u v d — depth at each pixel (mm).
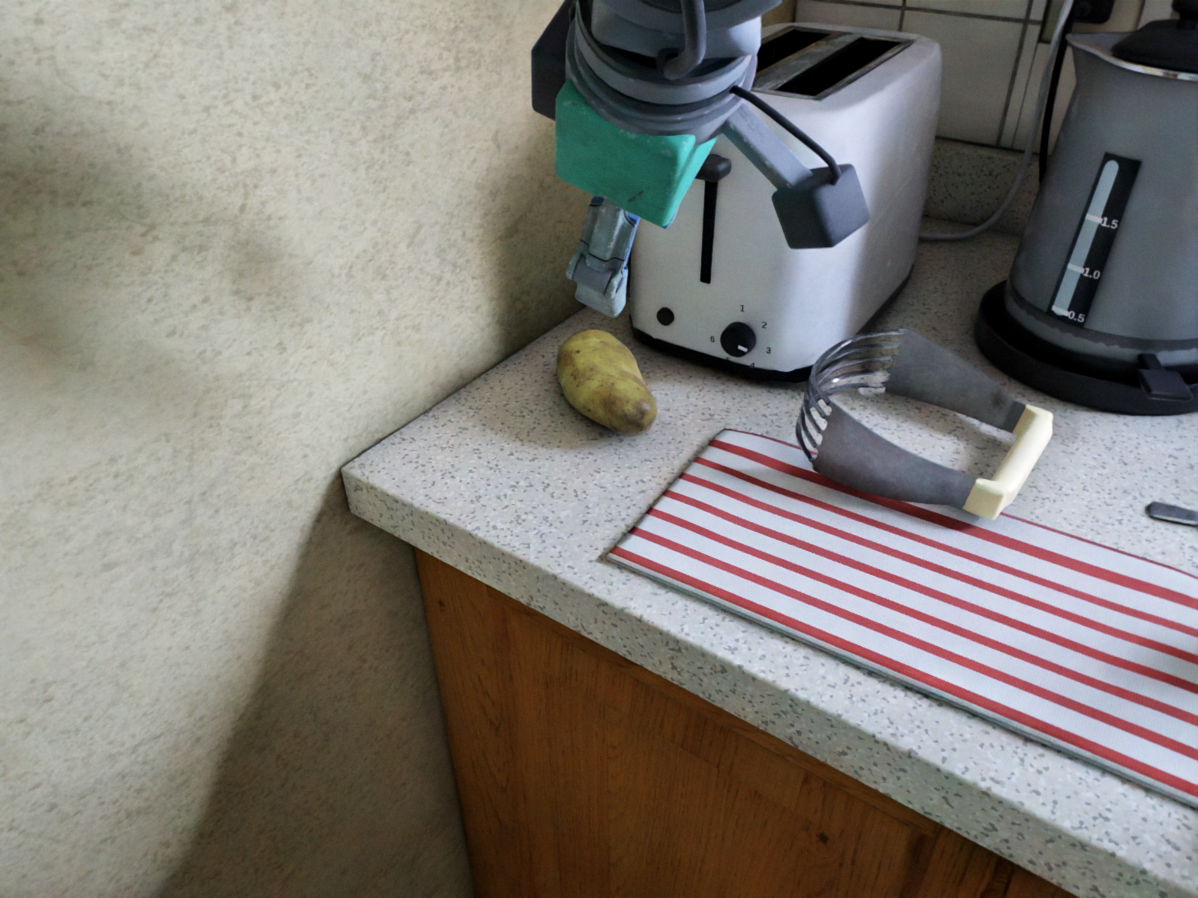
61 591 474
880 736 430
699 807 636
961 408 634
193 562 536
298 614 622
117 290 445
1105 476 580
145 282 455
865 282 676
